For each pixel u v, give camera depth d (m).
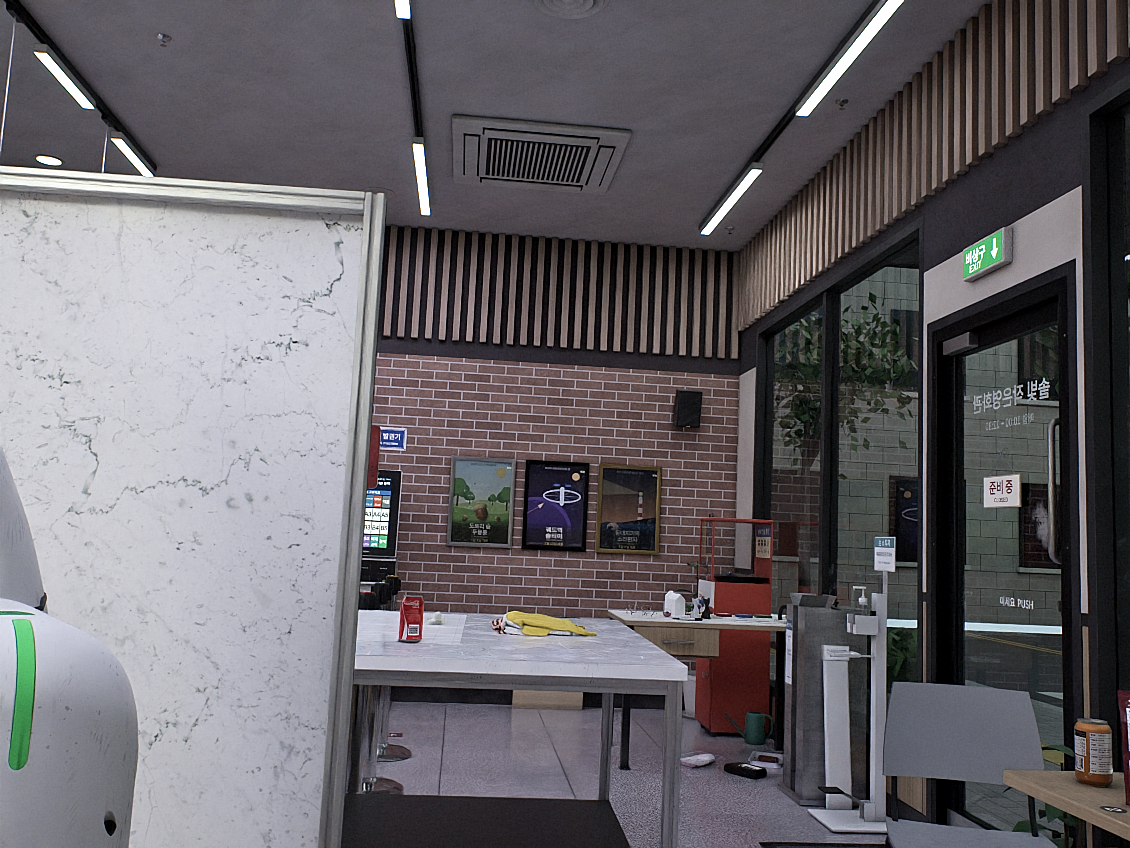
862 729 4.564
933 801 3.985
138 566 0.982
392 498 6.509
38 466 0.986
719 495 7.086
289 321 1.021
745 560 6.779
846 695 4.518
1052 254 3.383
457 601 6.808
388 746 5.087
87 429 0.994
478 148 5.457
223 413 1.005
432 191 6.292
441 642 2.654
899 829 2.532
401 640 2.628
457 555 6.843
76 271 1.011
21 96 5.163
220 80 4.857
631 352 7.129
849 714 4.507
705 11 4.017
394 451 6.878
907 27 4.071
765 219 6.531
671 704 2.382
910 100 4.528
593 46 4.343
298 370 1.016
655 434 7.086
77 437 0.992
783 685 5.724
